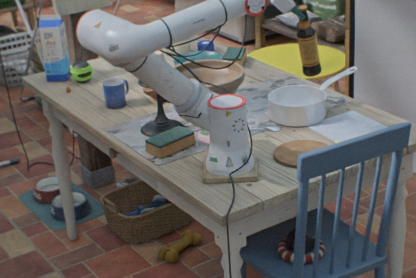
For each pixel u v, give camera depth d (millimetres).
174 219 3737
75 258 3593
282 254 2661
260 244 2764
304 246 2437
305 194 2327
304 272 2601
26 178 4327
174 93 2480
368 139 2353
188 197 2463
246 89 3200
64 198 3639
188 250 3604
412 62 3916
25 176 4346
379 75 3975
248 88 3208
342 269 2606
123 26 2212
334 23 5482
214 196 2429
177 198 2680
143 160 2676
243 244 2486
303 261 2468
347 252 2585
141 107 3092
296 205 2582
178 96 2493
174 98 2496
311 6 5948
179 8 6724
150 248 3635
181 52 3593
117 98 3070
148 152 2713
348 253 2583
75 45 3879
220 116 2441
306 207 2357
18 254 3648
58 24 3306
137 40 2197
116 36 2201
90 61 3606
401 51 3904
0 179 4329
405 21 3842
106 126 2945
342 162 2342
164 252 3530
